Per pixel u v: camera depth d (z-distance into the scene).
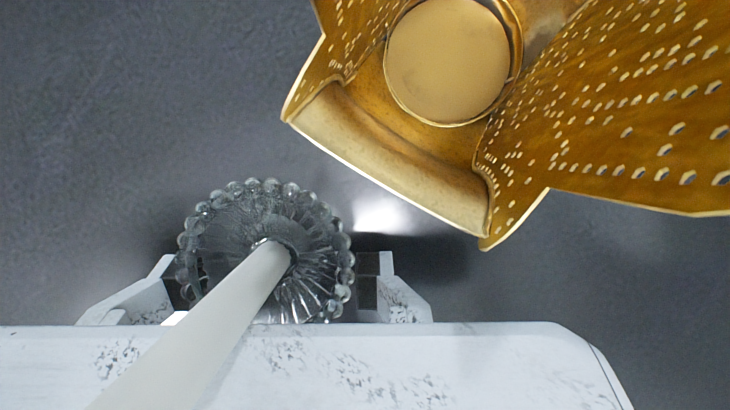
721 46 0.058
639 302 0.180
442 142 0.153
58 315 0.186
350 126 0.102
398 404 0.090
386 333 0.108
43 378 0.099
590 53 0.104
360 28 0.105
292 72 0.169
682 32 0.070
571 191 0.072
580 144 0.079
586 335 0.183
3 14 0.167
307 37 0.167
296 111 0.092
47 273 0.183
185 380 0.066
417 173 0.103
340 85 0.129
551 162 0.086
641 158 0.060
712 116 0.052
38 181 0.177
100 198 0.177
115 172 0.176
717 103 0.052
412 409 0.089
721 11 0.063
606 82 0.085
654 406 0.187
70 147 0.175
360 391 0.093
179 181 0.176
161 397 0.060
